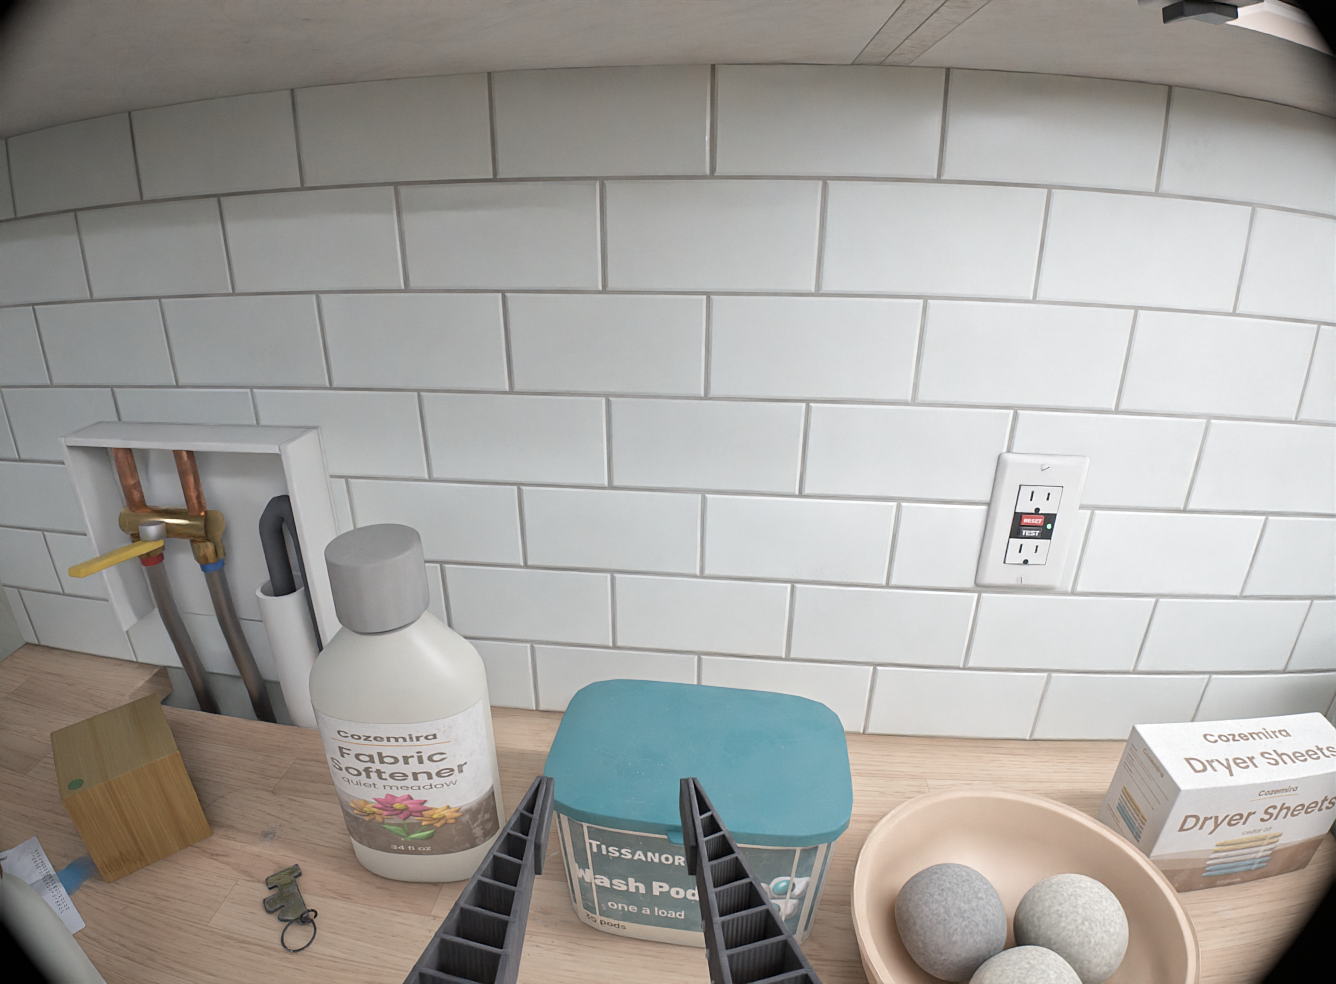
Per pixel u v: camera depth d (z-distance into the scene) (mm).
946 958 372
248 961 404
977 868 456
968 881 392
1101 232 444
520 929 141
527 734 619
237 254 519
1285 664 544
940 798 459
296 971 402
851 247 469
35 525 648
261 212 505
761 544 558
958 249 461
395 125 472
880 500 533
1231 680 556
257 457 576
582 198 477
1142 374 474
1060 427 496
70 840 475
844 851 499
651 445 538
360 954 418
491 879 158
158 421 583
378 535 416
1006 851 458
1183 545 517
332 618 589
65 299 550
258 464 578
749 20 327
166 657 687
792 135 447
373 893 462
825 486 534
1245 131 406
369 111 470
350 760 429
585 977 410
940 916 379
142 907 431
